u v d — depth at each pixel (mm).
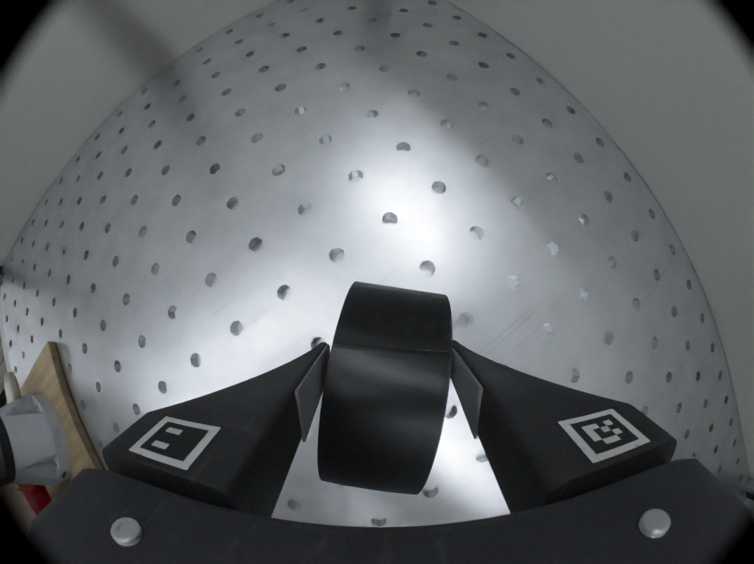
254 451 61
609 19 165
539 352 241
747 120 102
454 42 308
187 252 260
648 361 236
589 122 284
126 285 255
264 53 305
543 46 269
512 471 63
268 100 289
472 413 100
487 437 85
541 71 297
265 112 285
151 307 251
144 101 302
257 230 262
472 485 223
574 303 248
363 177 269
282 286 256
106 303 252
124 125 296
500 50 303
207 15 284
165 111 294
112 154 287
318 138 277
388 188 267
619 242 258
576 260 255
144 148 285
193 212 267
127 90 295
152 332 247
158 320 249
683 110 163
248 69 300
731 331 211
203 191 270
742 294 182
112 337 245
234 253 259
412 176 269
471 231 272
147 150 284
